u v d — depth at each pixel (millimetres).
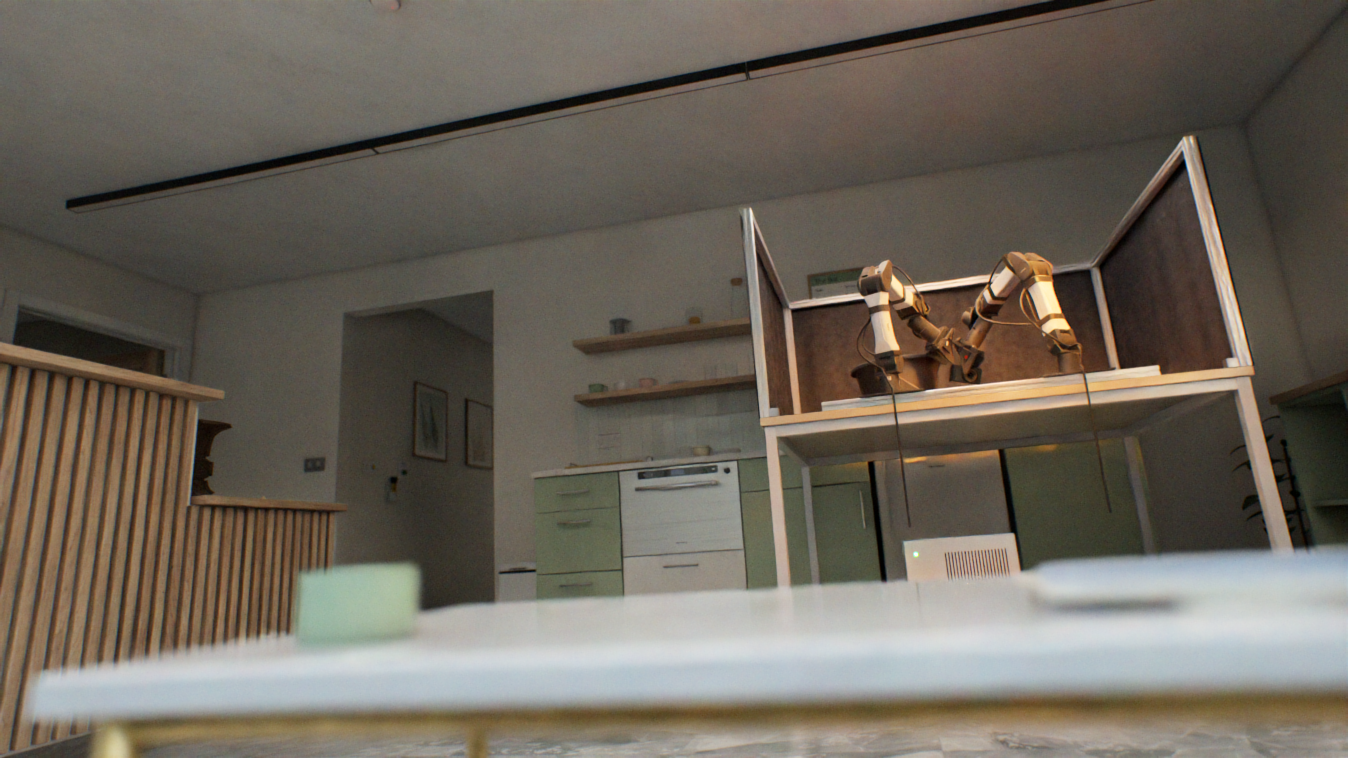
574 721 368
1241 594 353
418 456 5655
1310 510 2746
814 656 328
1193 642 296
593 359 4541
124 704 402
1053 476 3269
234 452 4999
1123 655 301
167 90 3129
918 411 2292
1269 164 3774
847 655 325
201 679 395
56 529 2024
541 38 2968
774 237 4443
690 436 4292
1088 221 4045
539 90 3299
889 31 3062
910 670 318
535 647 392
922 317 2674
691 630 425
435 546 5761
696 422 4301
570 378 4549
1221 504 3613
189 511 2422
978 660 312
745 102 3494
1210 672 293
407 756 1922
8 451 1937
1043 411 2494
